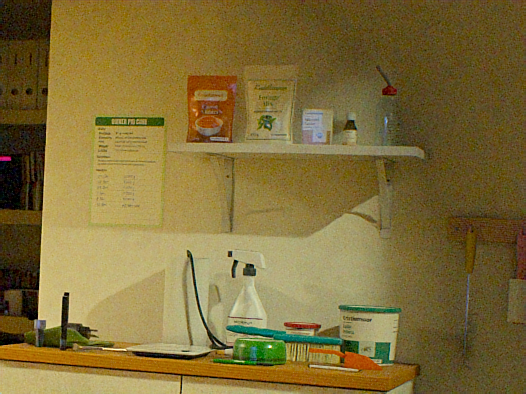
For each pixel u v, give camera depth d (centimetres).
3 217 609.9
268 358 301.9
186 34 345.7
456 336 320.2
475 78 316.6
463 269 319.1
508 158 314.1
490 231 314.6
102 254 356.9
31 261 641.7
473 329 311.9
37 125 609.4
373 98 326.7
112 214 355.4
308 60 333.0
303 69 333.6
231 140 330.9
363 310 310.5
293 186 335.5
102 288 357.2
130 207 353.3
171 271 334.0
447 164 320.0
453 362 320.7
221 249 343.6
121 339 355.4
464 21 317.3
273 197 337.7
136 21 351.2
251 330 320.5
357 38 327.9
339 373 288.3
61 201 361.3
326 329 333.1
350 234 330.0
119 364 307.7
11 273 629.3
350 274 330.3
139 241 352.6
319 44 331.7
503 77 314.0
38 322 323.0
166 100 348.5
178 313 332.9
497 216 315.5
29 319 563.9
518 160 313.2
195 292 329.3
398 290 325.6
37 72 604.8
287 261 336.7
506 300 315.2
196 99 332.8
